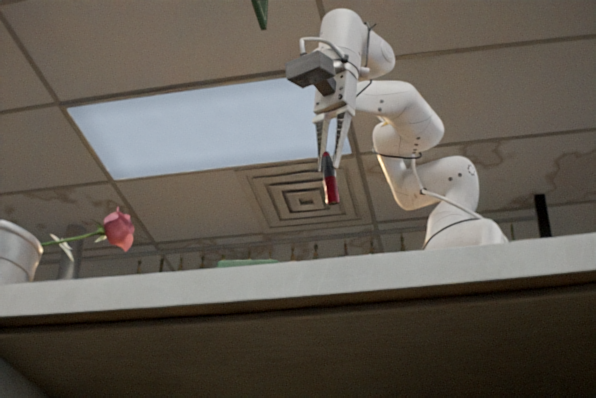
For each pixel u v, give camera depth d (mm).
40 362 937
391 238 4376
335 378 953
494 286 779
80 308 835
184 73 3307
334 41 1371
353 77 1351
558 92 3354
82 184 3988
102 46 3176
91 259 4366
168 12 3021
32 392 994
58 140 3694
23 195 4086
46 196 4090
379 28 3076
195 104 3458
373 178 3910
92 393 1021
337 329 836
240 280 814
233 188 4002
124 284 840
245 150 3726
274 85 3349
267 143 3679
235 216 4217
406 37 3113
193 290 819
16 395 955
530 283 773
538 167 3808
